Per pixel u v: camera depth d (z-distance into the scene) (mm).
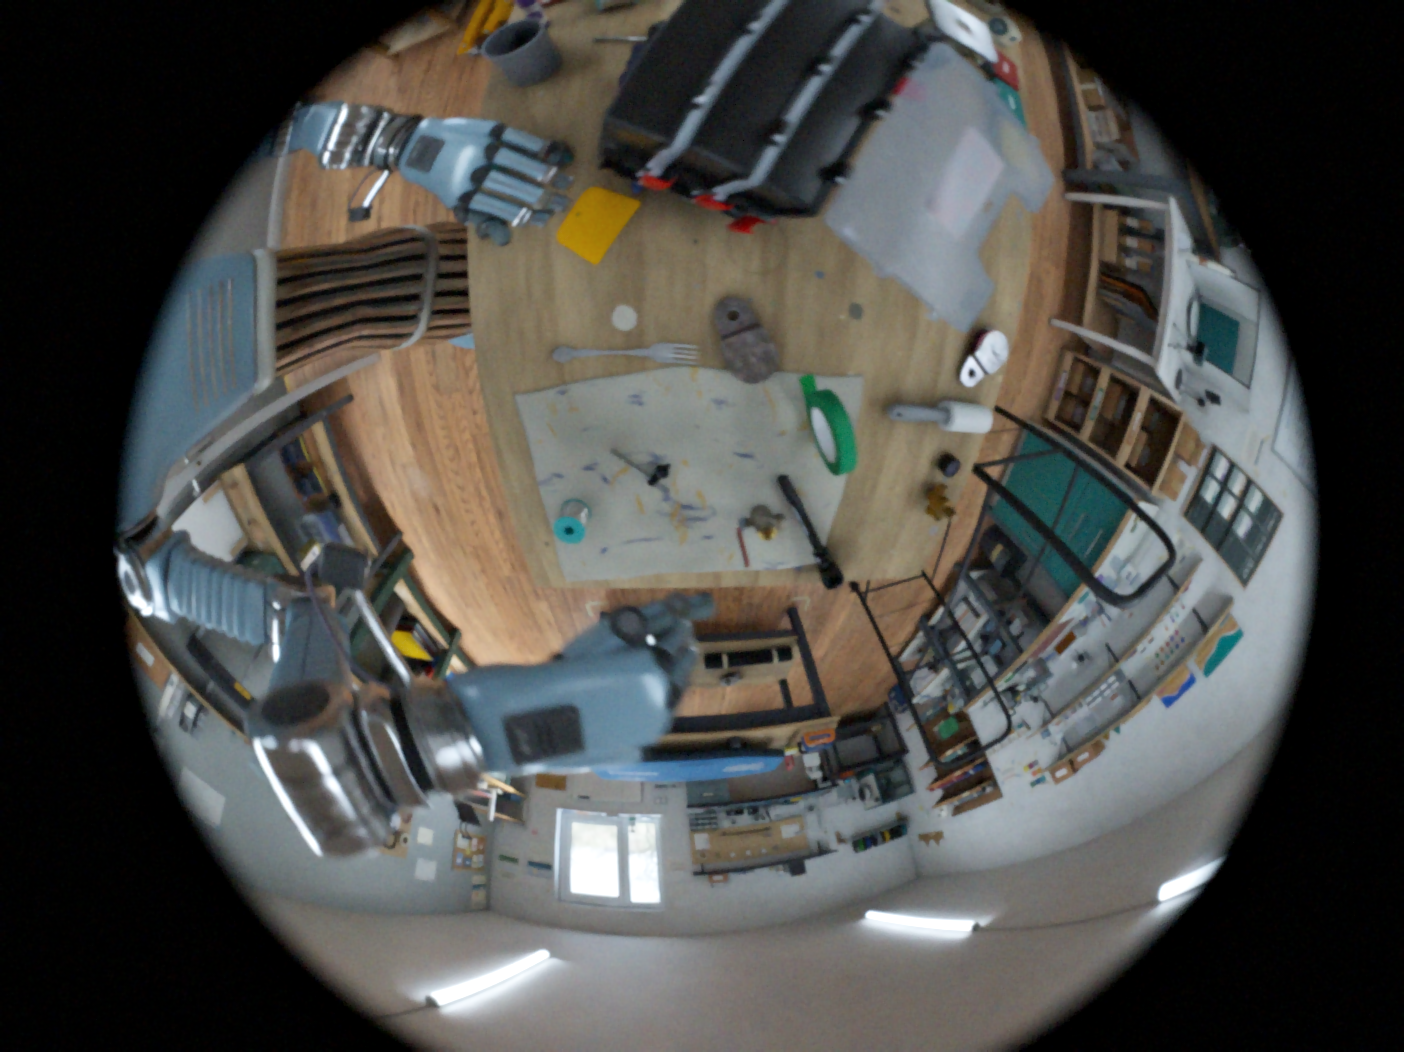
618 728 161
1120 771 691
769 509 573
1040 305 992
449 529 1504
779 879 2368
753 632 1975
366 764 70
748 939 1569
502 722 124
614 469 514
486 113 134
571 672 154
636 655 175
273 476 725
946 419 467
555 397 430
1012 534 1574
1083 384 1086
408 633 1530
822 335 416
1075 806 910
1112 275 545
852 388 467
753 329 385
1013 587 2041
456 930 772
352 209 91
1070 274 828
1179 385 450
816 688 1674
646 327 392
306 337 195
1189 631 506
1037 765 1409
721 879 2264
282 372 171
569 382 422
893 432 519
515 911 1624
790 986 659
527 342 376
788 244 335
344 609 953
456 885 1337
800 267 355
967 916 777
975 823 1777
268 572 518
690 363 418
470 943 676
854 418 498
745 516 596
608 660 167
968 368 435
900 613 2386
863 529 645
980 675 2281
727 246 334
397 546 1517
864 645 2603
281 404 423
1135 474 873
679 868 2452
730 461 528
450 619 1948
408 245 300
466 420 1185
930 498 582
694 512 580
